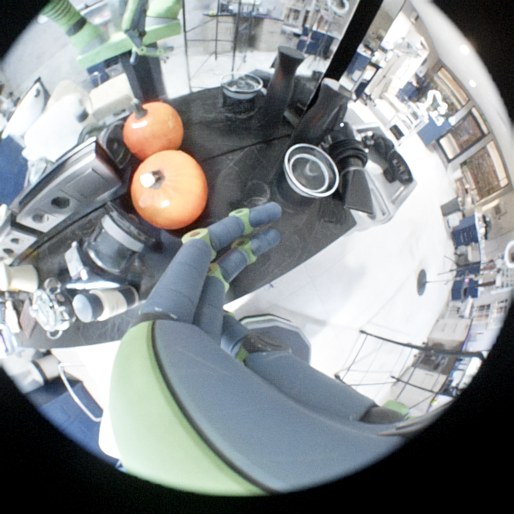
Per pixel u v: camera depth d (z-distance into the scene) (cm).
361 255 124.7
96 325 20.1
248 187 32.5
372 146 47.4
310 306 107.8
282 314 104.5
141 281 24.8
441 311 109.3
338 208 33.6
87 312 11.7
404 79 183.4
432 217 159.2
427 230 148.5
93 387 53.6
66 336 16.8
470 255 100.7
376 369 86.5
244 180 32.9
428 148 238.6
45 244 22.4
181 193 19.9
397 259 127.9
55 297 15.7
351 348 96.7
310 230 31.2
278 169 34.7
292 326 79.9
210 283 8.1
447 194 198.2
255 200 31.8
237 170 33.5
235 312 102.2
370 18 8.3
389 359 89.8
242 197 31.7
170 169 19.8
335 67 20.1
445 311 109.1
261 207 11.6
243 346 5.3
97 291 15.2
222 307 7.2
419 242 139.5
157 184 19.0
